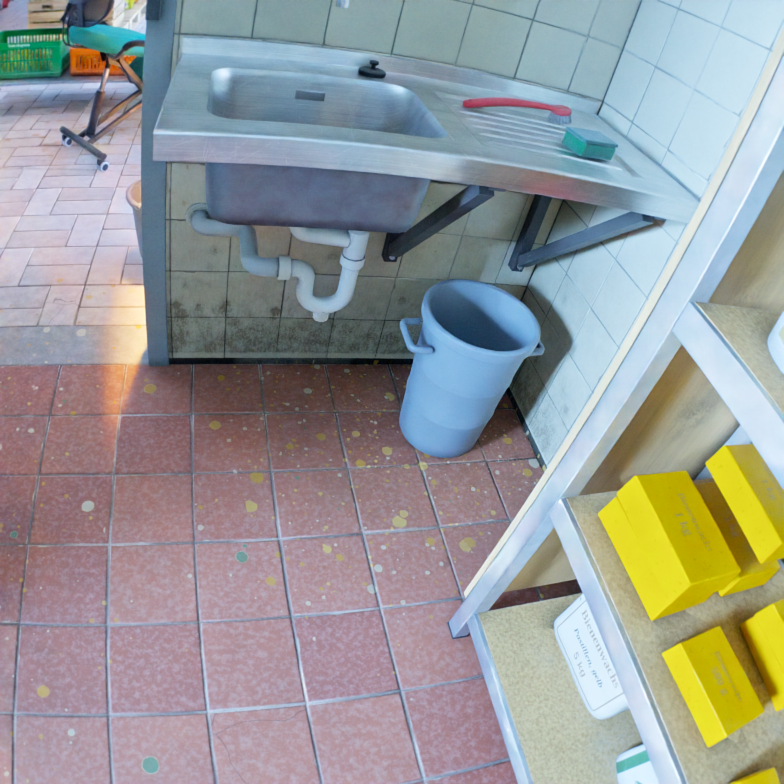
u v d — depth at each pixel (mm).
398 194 978
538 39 1203
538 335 1427
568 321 1566
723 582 723
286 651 1156
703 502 796
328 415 1662
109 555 1206
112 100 3065
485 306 1574
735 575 720
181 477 1402
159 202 1286
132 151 2597
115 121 2429
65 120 2763
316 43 1119
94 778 861
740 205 535
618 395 748
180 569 1229
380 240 1535
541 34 1195
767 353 587
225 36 1060
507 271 1708
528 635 1151
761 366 562
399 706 1121
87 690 980
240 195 911
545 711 1033
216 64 1013
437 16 1125
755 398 533
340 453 1575
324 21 1086
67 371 1546
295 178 911
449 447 1604
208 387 1632
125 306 1795
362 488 1509
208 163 879
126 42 1991
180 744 959
